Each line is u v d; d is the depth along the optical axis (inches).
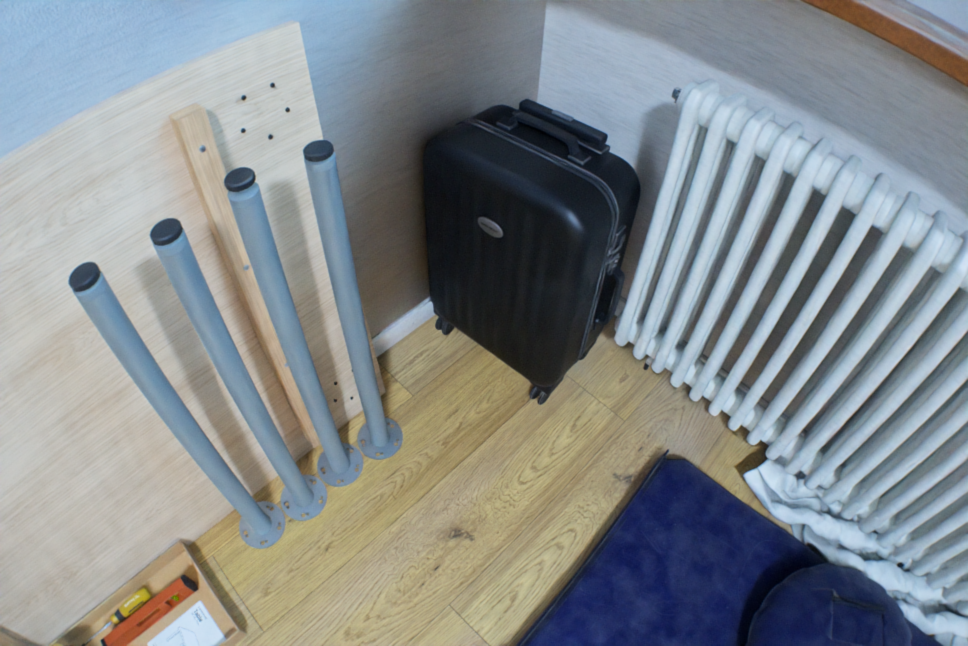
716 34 33.07
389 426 47.68
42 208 21.23
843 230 33.61
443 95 39.92
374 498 43.43
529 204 34.95
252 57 26.01
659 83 38.79
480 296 45.08
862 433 31.74
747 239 32.06
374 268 45.63
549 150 37.37
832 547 38.61
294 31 26.96
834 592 31.04
